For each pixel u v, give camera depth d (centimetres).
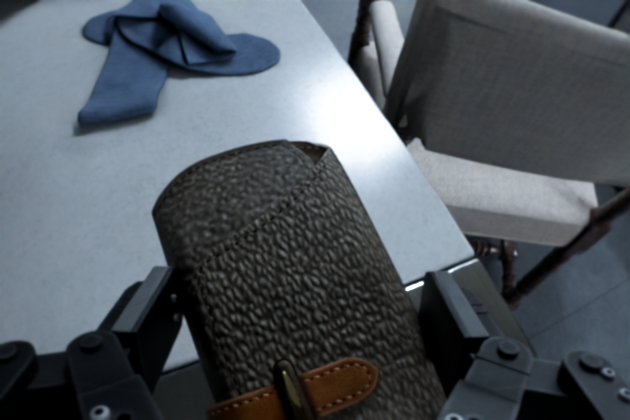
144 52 42.1
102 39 43.1
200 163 15.3
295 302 12.4
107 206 31.6
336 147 37.0
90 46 42.9
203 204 13.9
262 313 12.2
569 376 8.2
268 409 10.8
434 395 11.6
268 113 38.7
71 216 30.8
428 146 64.3
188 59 40.2
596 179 64.1
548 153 59.8
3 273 27.5
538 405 8.5
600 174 62.6
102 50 42.6
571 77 46.1
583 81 46.2
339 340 12.0
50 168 33.2
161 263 29.4
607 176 62.9
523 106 52.2
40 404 8.1
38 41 43.0
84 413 6.3
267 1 50.1
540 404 8.4
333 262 13.0
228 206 13.8
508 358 8.7
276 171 14.7
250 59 42.5
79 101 37.9
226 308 12.1
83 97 38.2
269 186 14.3
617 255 141.8
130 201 32.0
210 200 14.0
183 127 36.9
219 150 35.7
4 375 7.5
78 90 38.8
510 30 42.8
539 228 86.1
